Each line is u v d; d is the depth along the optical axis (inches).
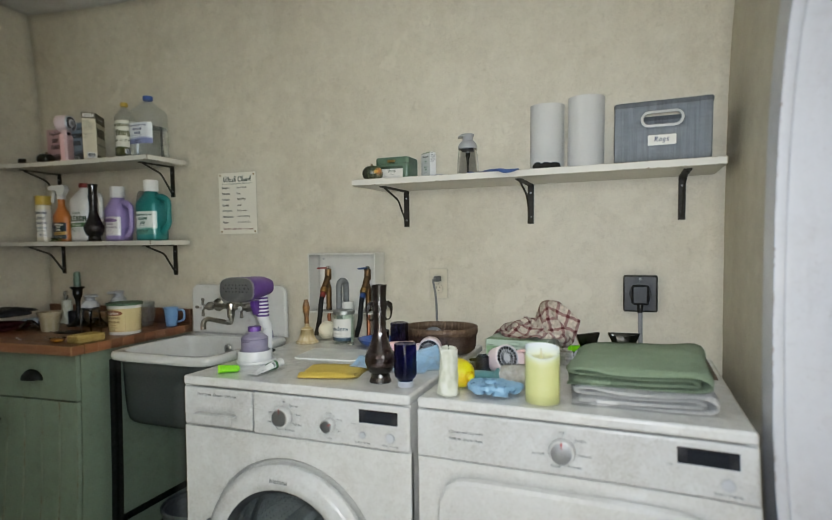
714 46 70.51
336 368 63.90
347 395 55.32
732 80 67.59
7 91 110.23
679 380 46.75
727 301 68.02
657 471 45.10
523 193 80.00
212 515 60.54
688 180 72.21
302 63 92.27
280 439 58.73
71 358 83.27
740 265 59.77
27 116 113.09
